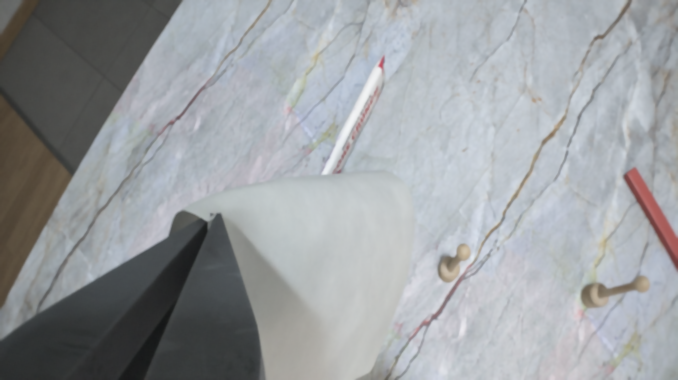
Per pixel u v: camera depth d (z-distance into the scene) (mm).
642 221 414
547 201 436
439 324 423
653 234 409
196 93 537
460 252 331
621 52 463
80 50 1578
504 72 479
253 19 552
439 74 491
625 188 425
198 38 559
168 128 531
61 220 523
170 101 540
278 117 510
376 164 475
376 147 480
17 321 498
